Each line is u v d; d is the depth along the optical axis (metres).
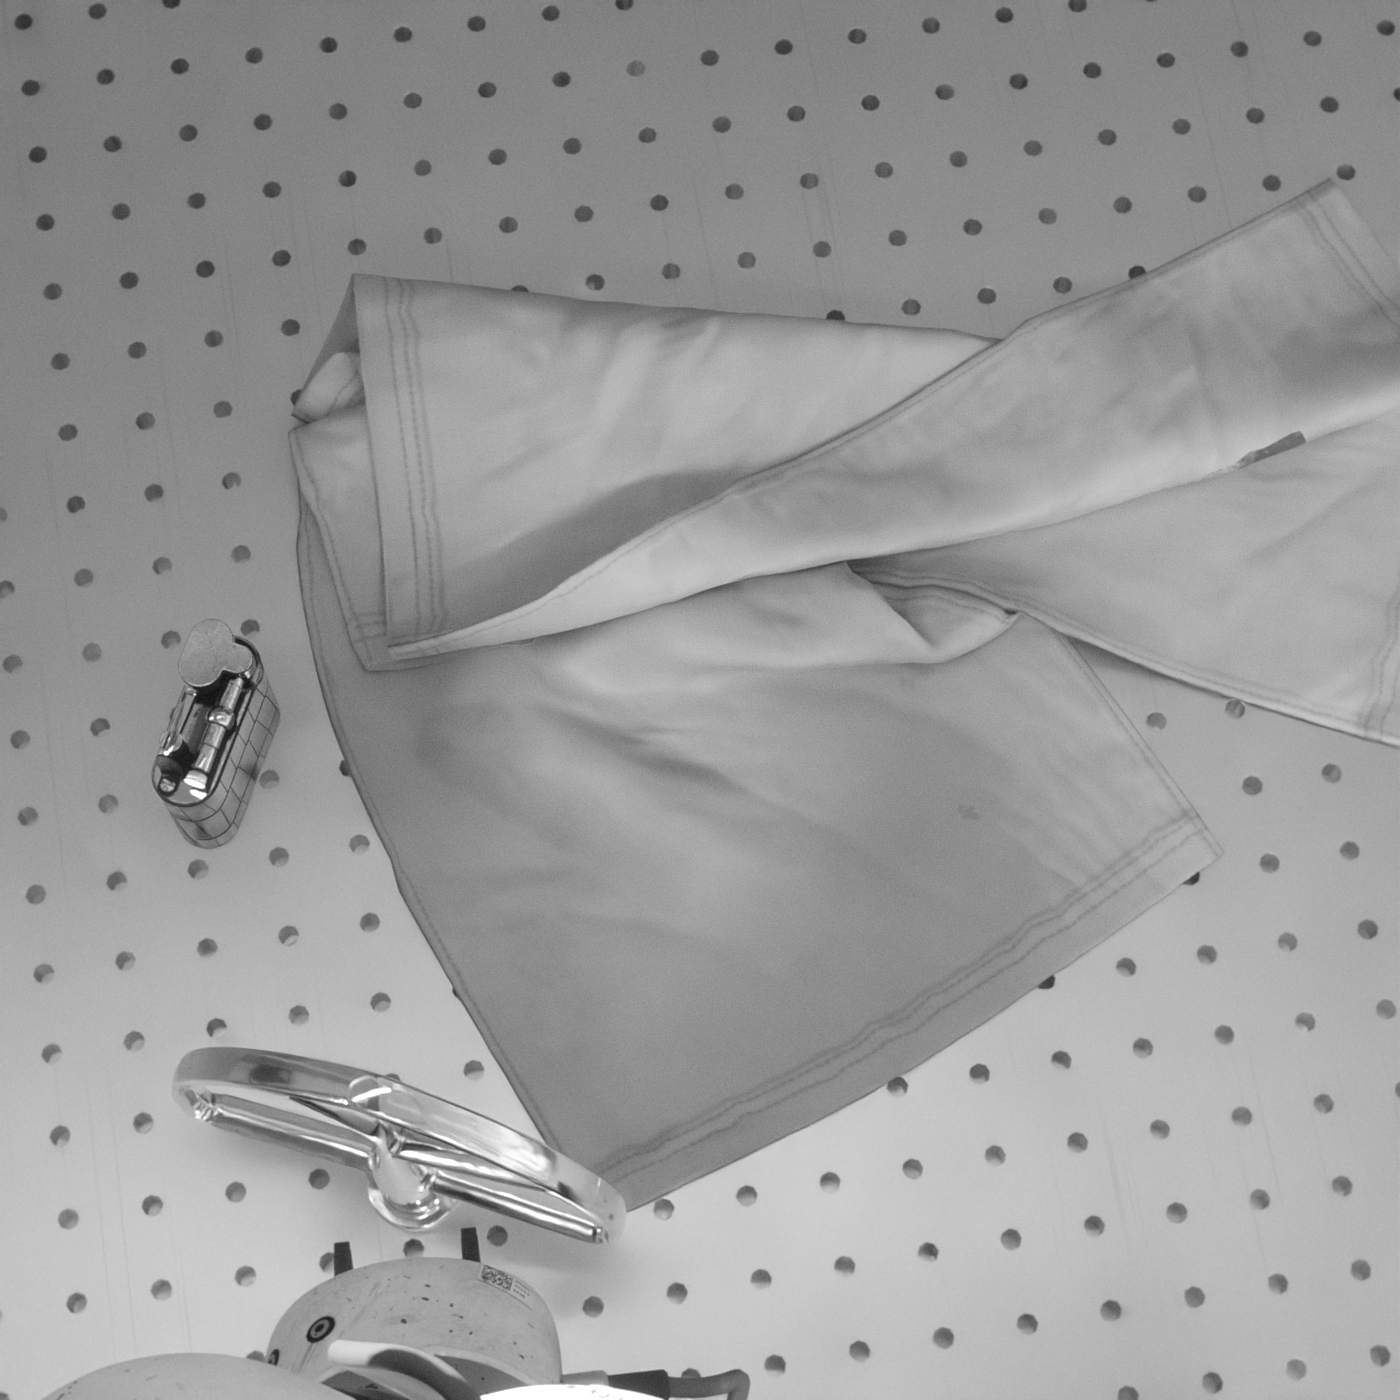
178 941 0.973
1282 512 1.011
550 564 0.991
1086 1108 0.955
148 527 1.014
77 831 0.983
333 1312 0.782
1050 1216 0.946
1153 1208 0.946
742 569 0.975
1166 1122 0.954
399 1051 0.962
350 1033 0.964
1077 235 1.044
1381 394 1.003
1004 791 0.984
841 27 1.068
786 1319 0.937
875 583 0.996
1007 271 1.040
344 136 1.056
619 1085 0.956
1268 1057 0.960
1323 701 0.992
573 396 0.998
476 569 0.995
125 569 1.010
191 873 0.986
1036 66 1.063
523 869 0.977
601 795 0.970
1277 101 1.058
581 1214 0.913
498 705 0.979
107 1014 0.966
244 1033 0.964
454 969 0.968
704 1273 0.941
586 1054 0.959
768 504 0.985
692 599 0.980
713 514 0.978
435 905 0.973
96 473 1.020
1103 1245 0.943
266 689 0.963
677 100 1.060
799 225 1.045
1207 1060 0.960
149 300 1.038
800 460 1.001
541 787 0.974
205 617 1.005
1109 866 0.976
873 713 0.992
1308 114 1.057
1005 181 1.050
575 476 0.994
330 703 0.994
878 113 1.058
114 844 0.982
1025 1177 0.949
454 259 1.042
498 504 0.998
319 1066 0.818
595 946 0.969
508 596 0.988
